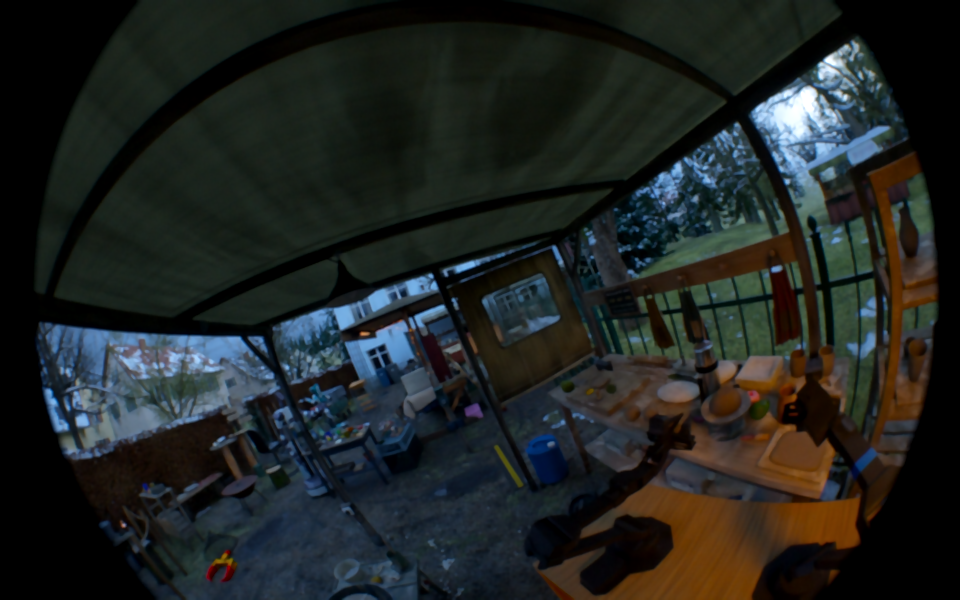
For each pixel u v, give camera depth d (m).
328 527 1.657
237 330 1.156
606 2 0.244
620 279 4.707
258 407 5.076
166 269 0.405
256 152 0.343
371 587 0.595
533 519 1.404
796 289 0.571
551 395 1.734
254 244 0.628
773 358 0.617
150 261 0.321
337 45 0.241
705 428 0.651
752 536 0.175
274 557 0.989
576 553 0.328
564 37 0.347
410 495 2.187
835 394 0.226
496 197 1.131
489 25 0.299
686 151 0.812
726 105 0.523
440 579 0.972
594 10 0.270
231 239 0.531
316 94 0.310
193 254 0.457
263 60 0.168
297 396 7.627
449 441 3.370
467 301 9.625
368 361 11.146
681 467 0.907
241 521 1.469
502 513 1.584
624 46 0.332
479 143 0.650
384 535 1.535
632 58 0.409
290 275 1.029
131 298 0.329
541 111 0.579
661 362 1.305
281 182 0.464
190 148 0.215
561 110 0.591
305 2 0.136
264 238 0.629
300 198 0.556
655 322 1.338
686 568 0.232
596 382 1.462
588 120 0.661
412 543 1.401
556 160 0.883
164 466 1.180
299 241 0.777
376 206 0.786
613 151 0.920
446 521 1.644
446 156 0.659
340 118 0.391
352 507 1.374
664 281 1.235
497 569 0.998
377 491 2.381
